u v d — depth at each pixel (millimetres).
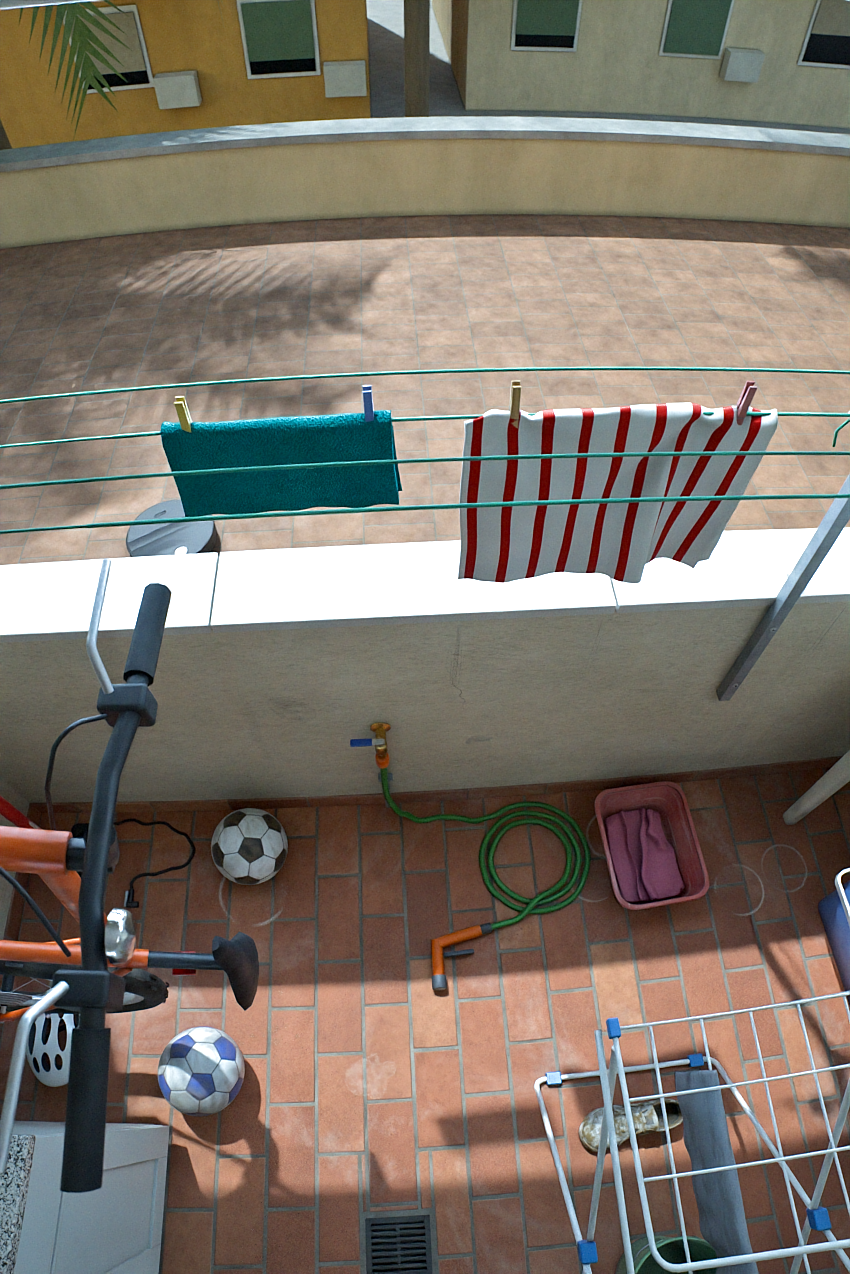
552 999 1909
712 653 1641
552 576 1492
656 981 1930
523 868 2128
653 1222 1582
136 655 733
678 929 2011
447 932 2021
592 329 3711
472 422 891
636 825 2190
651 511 1022
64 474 3106
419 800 2239
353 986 1935
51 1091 1752
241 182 4209
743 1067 1786
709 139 4070
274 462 926
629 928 2020
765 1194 1605
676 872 2096
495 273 4034
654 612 1490
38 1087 1756
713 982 1919
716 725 1960
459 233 4320
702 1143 1016
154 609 775
